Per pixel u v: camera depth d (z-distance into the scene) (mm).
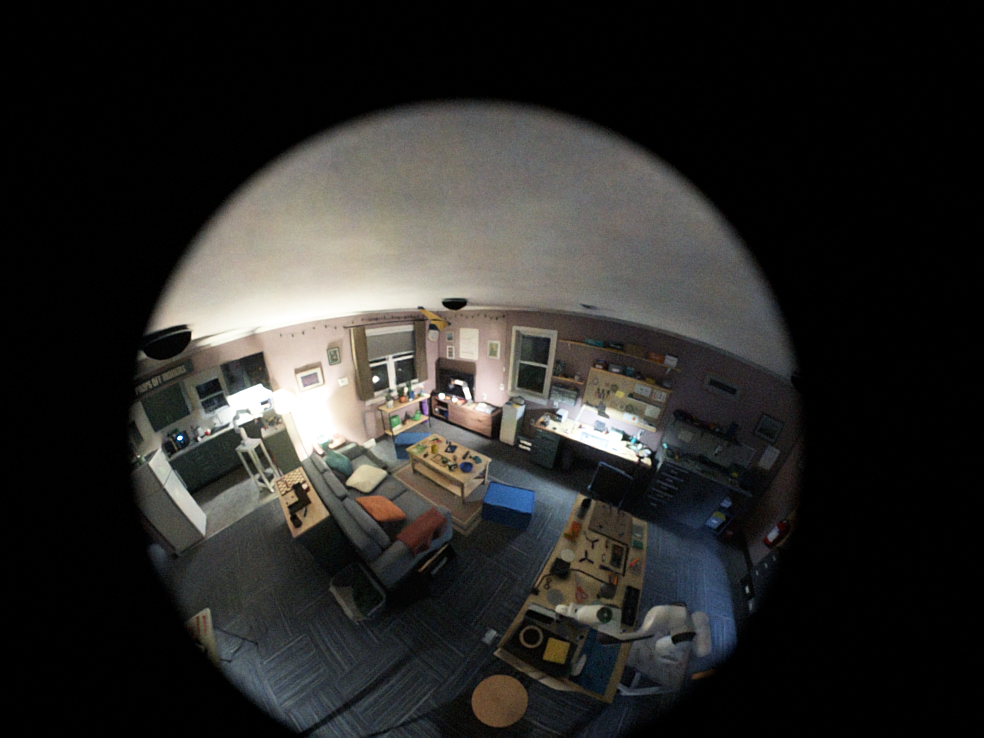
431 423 4728
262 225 181
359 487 2242
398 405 3729
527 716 775
